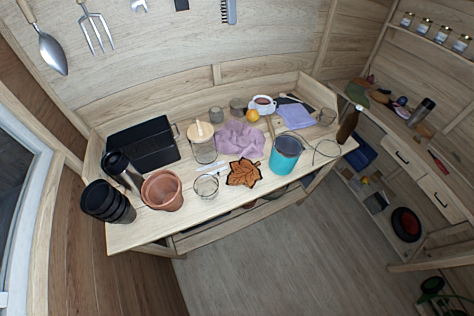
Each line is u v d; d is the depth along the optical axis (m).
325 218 1.338
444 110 0.726
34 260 0.222
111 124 0.656
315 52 0.872
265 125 0.795
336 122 0.796
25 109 0.299
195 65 0.634
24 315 0.155
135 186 0.526
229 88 0.804
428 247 1.017
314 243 1.218
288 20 0.613
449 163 0.605
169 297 0.820
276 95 0.958
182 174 0.637
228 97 0.846
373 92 0.964
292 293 1.009
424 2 0.556
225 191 0.592
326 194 1.474
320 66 0.937
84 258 0.399
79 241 0.411
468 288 0.660
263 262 1.155
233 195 0.583
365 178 1.238
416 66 0.794
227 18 0.473
